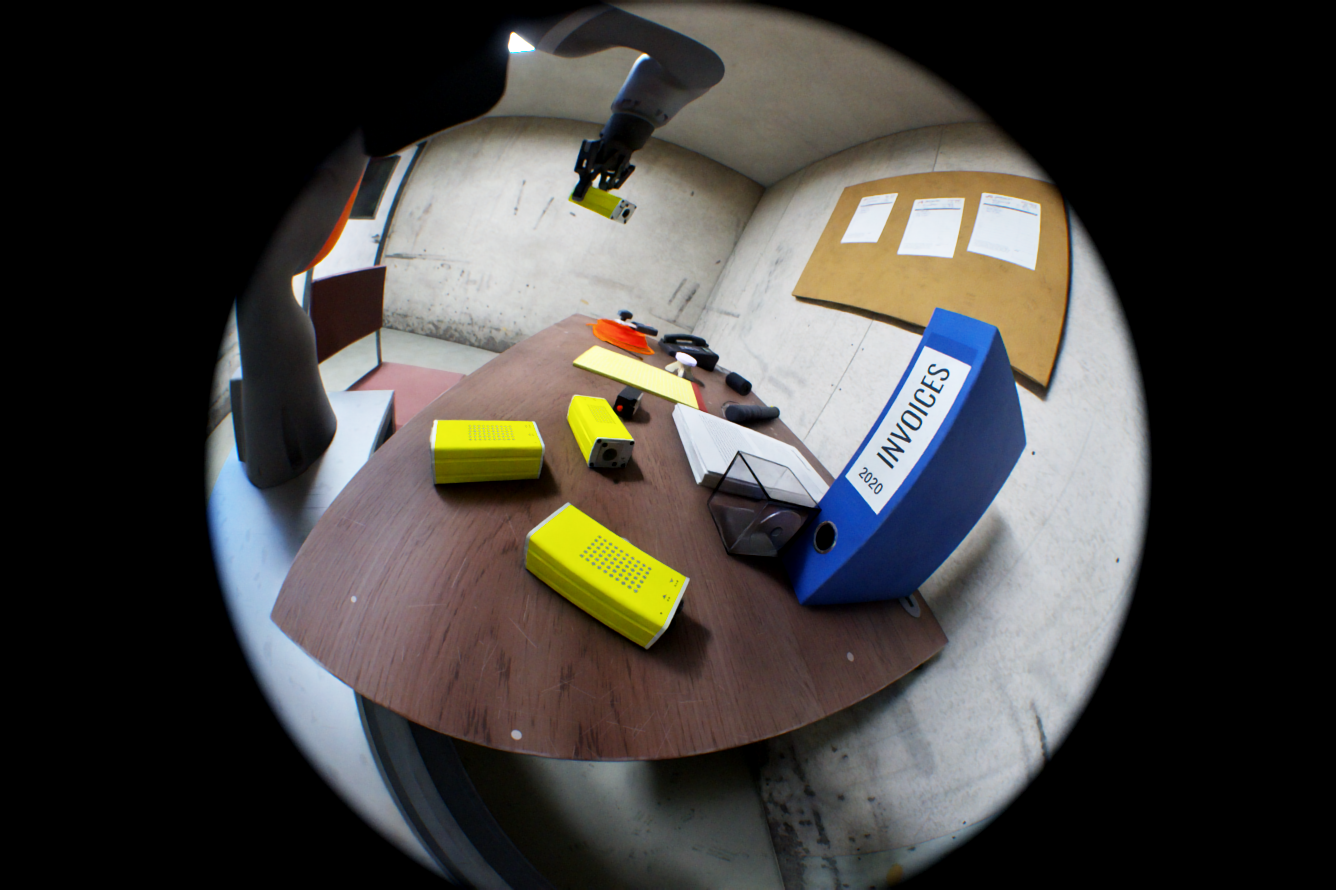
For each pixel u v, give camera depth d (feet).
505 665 0.393
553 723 0.345
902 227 1.685
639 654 0.540
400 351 5.137
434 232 4.622
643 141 0.796
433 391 2.211
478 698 0.314
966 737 0.520
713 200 5.891
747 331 4.858
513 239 5.648
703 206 5.990
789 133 2.762
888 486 0.686
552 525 0.580
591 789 1.308
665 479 1.149
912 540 0.784
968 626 0.954
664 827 1.119
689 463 1.343
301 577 0.193
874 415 2.145
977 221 0.820
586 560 0.549
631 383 1.882
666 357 3.277
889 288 1.947
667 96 0.543
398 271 4.851
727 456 1.387
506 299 6.642
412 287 5.395
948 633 1.066
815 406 2.903
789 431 2.843
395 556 0.414
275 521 0.305
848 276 2.497
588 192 0.947
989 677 0.641
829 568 0.802
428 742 0.719
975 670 0.760
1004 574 0.845
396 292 5.238
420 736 0.715
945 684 0.902
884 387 2.076
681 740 0.400
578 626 0.536
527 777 1.179
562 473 0.914
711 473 1.205
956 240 1.118
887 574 0.888
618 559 0.588
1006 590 0.796
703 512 1.074
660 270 7.018
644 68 0.365
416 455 0.650
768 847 0.922
